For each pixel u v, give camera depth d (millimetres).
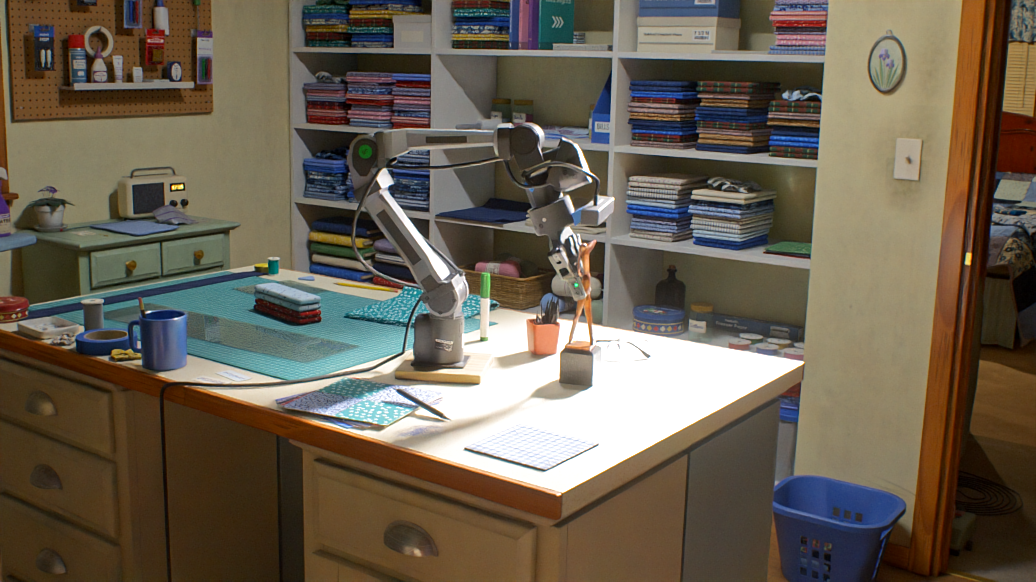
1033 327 5721
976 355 3406
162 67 4240
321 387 1900
